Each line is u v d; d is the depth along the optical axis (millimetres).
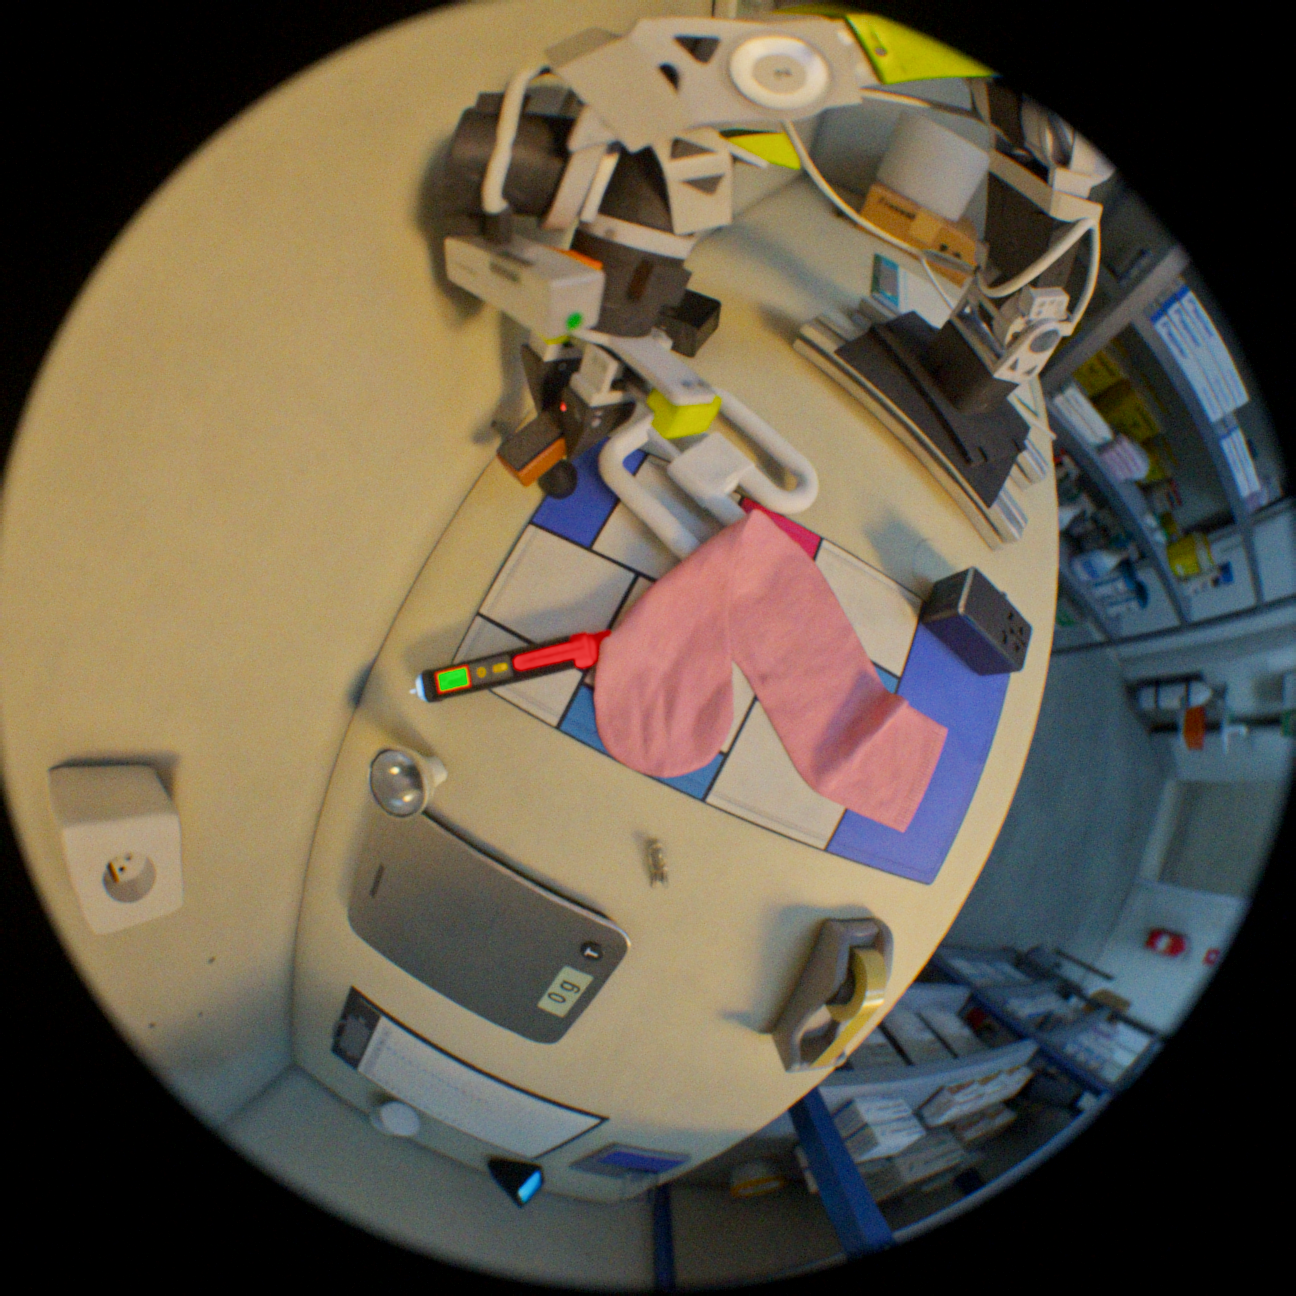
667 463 296
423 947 221
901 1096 240
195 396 62
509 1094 199
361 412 157
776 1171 180
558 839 256
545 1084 209
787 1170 202
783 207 398
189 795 110
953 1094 195
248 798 164
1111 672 1171
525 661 248
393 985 226
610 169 76
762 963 239
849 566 285
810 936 242
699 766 260
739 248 360
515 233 157
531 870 252
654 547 285
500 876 234
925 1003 573
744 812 257
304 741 217
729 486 269
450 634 278
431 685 249
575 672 271
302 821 230
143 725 77
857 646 273
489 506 294
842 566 285
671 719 265
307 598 182
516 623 276
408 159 62
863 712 262
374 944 218
